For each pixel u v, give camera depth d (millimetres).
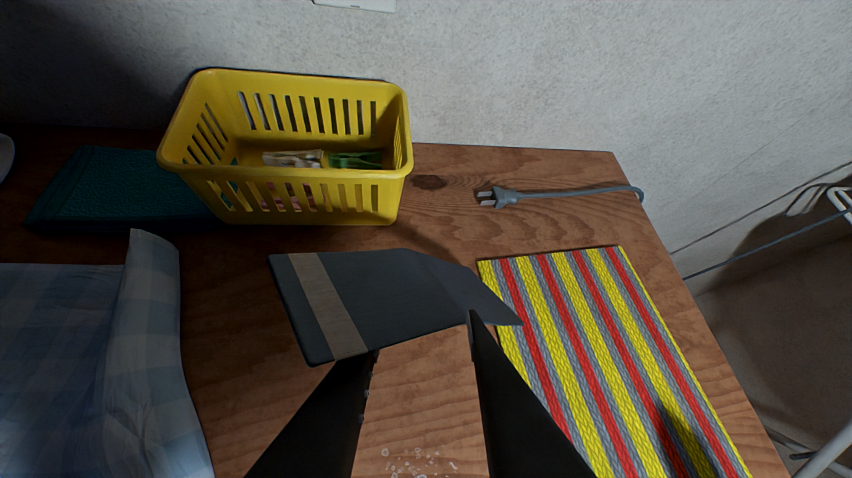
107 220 271
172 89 316
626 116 397
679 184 533
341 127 336
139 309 213
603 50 321
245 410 229
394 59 310
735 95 385
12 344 228
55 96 312
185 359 241
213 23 270
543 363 273
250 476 96
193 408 217
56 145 321
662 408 268
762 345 950
